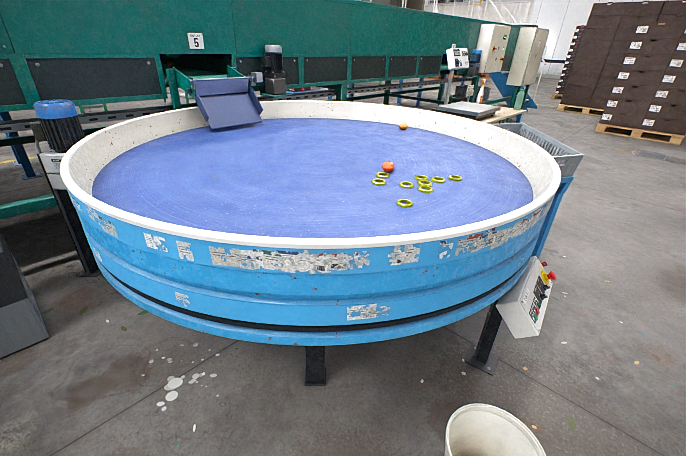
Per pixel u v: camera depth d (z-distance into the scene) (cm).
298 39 275.6
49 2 167.2
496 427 114.8
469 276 98.2
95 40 184.8
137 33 197.2
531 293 130.0
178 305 94.5
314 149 185.3
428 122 234.9
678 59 533.5
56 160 169.3
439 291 93.2
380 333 94.6
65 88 183.2
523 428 107.8
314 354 139.4
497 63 517.7
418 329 98.1
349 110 258.6
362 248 79.0
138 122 184.2
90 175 136.2
